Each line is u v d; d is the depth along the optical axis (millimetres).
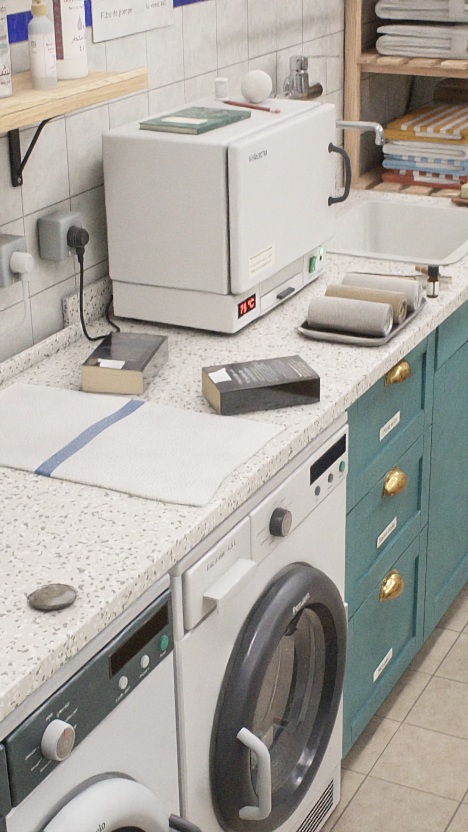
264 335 2549
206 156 2407
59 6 2187
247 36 3062
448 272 2897
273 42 3185
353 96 3596
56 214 2470
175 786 1959
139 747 1835
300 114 2632
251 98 2716
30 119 2008
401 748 2839
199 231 2469
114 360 2304
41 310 2506
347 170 2728
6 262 2298
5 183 2344
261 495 2061
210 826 2098
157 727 1875
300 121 2586
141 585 1737
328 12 3440
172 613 1852
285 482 2138
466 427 3091
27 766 1575
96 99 2157
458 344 2901
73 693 1644
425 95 4188
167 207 2482
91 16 2494
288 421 2170
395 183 3699
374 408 2511
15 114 1973
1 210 2347
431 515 2927
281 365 2267
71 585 1702
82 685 1660
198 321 2545
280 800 2251
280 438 2109
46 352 2453
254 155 2430
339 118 3612
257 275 2524
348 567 2501
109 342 2387
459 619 3305
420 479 2824
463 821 2621
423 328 2598
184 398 2268
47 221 2435
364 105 3756
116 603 1685
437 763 2790
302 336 2540
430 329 2638
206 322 2538
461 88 3934
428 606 3022
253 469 2007
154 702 1854
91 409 2222
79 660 1648
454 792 2703
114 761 1777
